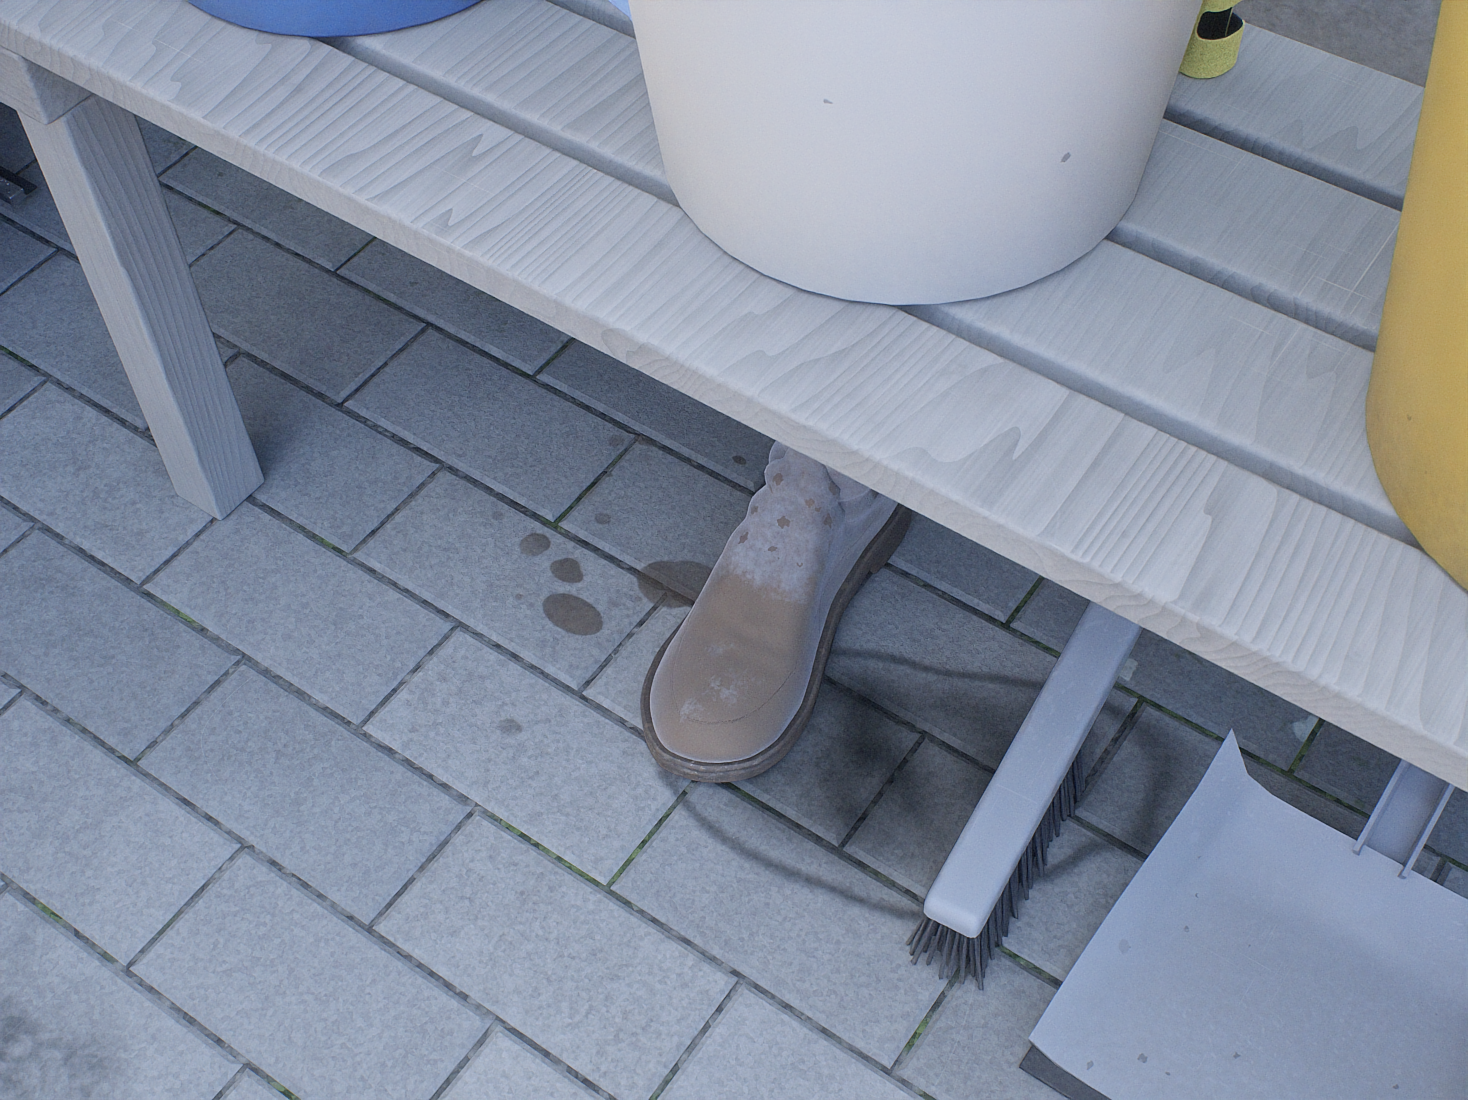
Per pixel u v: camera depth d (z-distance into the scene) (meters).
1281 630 0.676
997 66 0.667
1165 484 0.720
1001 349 0.781
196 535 1.263
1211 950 1.047
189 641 1.204
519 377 1.343
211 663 1.193
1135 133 0.749
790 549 1.129
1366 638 0.673
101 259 1.083
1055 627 1.192
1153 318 0.777
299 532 1.259
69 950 1.069
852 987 1.042
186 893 1.091
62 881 1.097
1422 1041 1.011
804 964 1.051
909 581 1.219
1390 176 0.828
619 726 1.155
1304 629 0.676
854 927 1.065
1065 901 1.072
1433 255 0.616
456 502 1.271
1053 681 1.073
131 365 1.167
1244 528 0.706
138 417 1.327
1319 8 1.012
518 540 1.249
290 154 0.857
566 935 1.066
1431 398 0.646
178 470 1.244
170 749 1.153
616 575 1.228
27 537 1.262
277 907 1.082
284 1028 1.035
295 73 0.895
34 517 1.277
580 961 1.056
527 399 1.329
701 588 1.219
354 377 1.347
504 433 1.309
